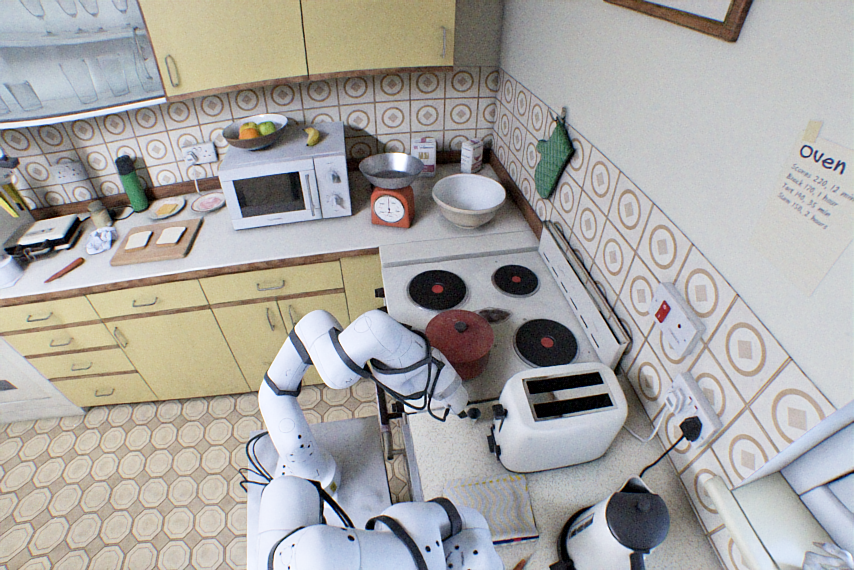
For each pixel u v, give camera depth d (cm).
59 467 167.3
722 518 68.1
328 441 105.8
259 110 163.8
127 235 152.8
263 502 50.0
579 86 112.5
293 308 165.6
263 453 102.2
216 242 151.8
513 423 82.0
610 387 85.4
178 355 170.5
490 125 189.8
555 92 127.4
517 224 161.8
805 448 64.4
